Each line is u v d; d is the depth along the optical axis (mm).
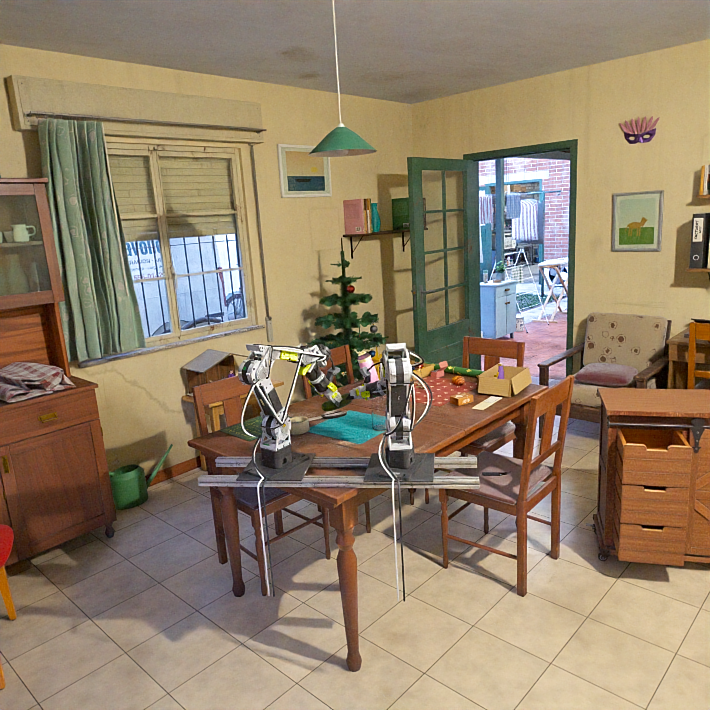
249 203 4238
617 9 3088
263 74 3982
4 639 2505
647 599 2503
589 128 4393
